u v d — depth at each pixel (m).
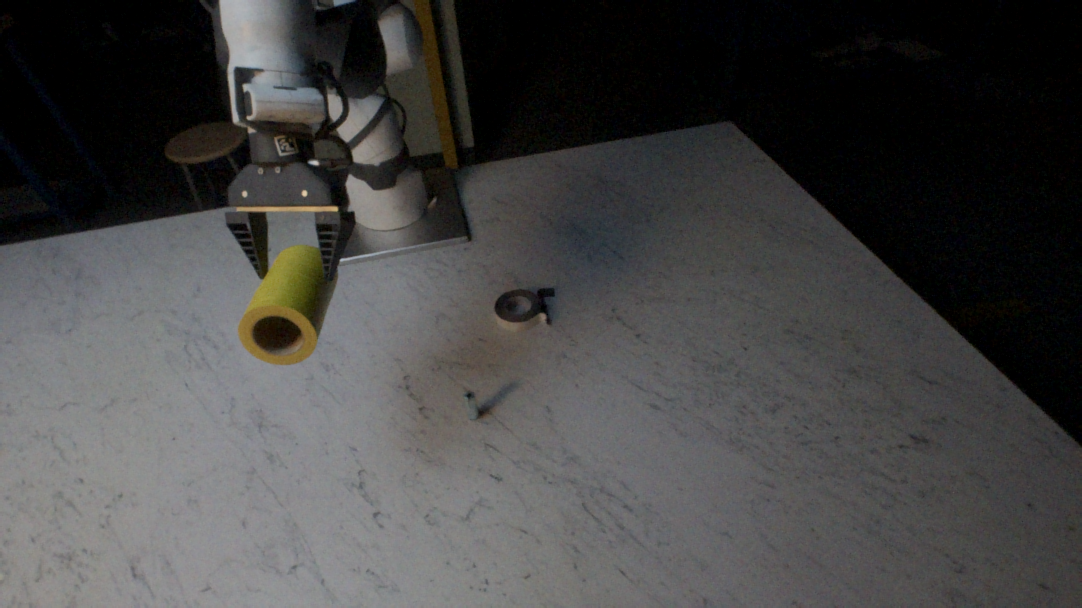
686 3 3.076
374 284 1.008
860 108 3.148
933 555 0.623
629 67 3.744
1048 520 0.643
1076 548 0.620
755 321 0.890
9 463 0.782
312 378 0.860
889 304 0.899
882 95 3.244
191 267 1.076
